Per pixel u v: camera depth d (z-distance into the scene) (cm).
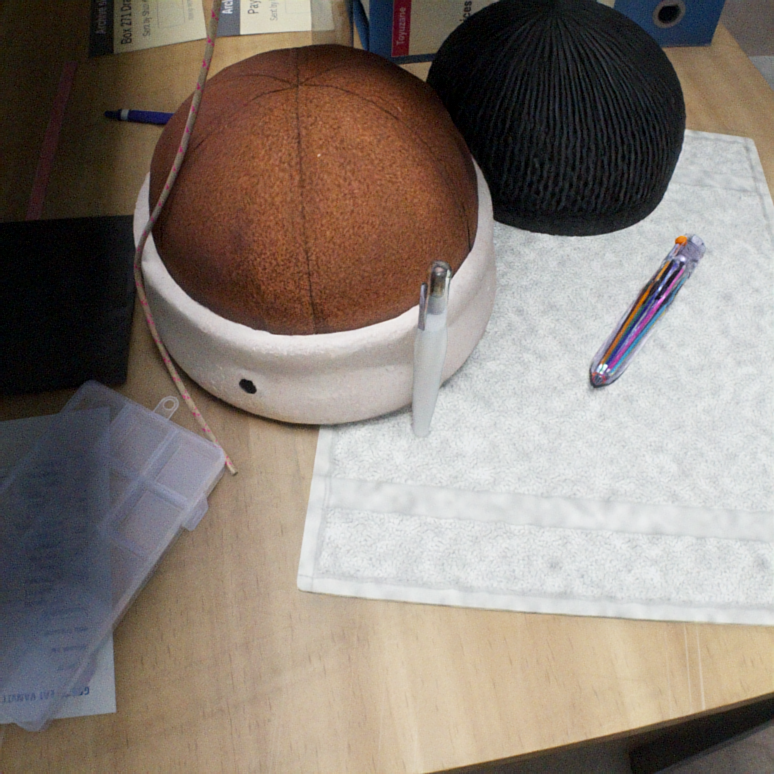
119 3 71.7
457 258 42.7
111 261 53.0
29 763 36.1
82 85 64.6
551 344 50.1
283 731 37.6
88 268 52.7
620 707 38.5
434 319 36.9
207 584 41.6
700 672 39.5
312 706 38.3
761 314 52.0
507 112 49.8
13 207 56.5
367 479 44.7
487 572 41.9
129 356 49.4
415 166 38.6
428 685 39.0
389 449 45.8
